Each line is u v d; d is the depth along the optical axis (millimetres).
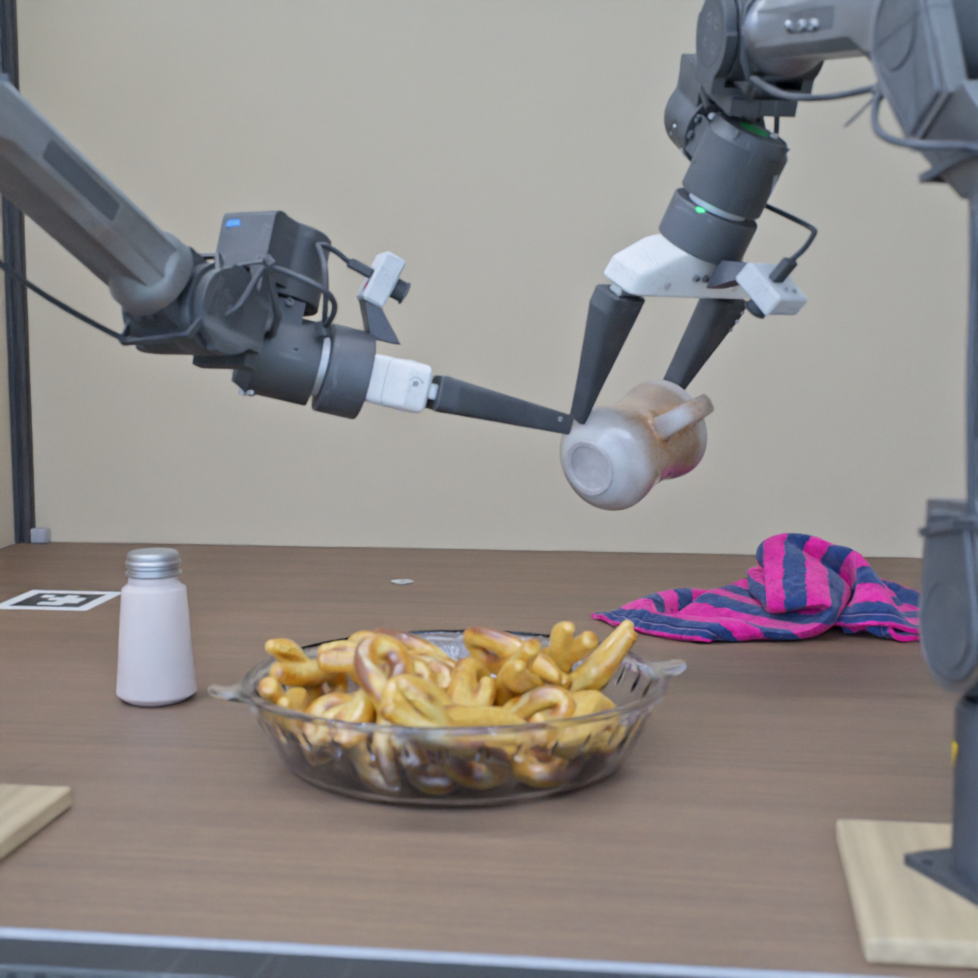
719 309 1107
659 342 1756
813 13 858
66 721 1048
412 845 801
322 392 1033
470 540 1813
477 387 1010
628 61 1726
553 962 659
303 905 720
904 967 649
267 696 895
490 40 1745
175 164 1812
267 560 1737
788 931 688
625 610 1377
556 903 721
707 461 1764
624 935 684
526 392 1784
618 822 836
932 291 1708
